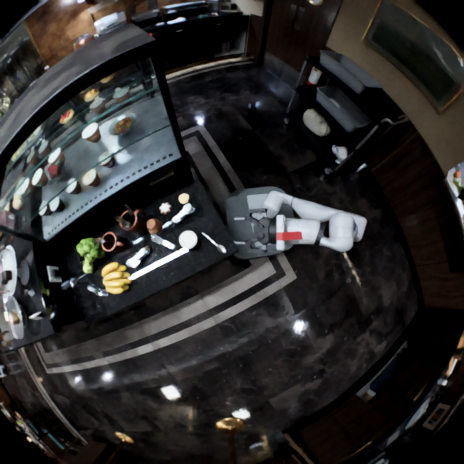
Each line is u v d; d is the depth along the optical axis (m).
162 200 0.829
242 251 1.142
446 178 0.626
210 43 1.796
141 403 1.030
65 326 0.569
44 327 0.422
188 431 0.957
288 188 1.591
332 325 1.291
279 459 0.729
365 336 1.247
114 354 1.161
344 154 1.480
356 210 1.567
